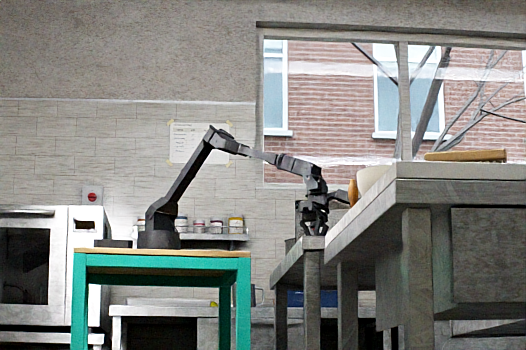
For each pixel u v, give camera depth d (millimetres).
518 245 1546
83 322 2572
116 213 4866
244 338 2631
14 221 4173
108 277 3045
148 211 2865
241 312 2645
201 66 5078
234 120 5026
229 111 5034
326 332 4837
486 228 1547
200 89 5051
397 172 1551
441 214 1635
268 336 4121
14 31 5025
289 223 4938
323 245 2288
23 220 4177
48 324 4093
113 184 4896
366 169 1921
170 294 4806
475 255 1535
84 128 4943
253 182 4966
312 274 2301
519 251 1544
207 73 5073
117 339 4084
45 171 4877
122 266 2623
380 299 2109
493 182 1561
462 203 1550
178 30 5109
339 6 5223
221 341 3057
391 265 2010
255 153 2726
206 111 5022
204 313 4111
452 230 1541
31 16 5051
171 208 2890
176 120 4997
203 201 4921
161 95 5024
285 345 2945
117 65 5037
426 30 5281
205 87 5055
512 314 2002
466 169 1563
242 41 5128
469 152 1661
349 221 1959
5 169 4860
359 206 1855
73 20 5067
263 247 4899
